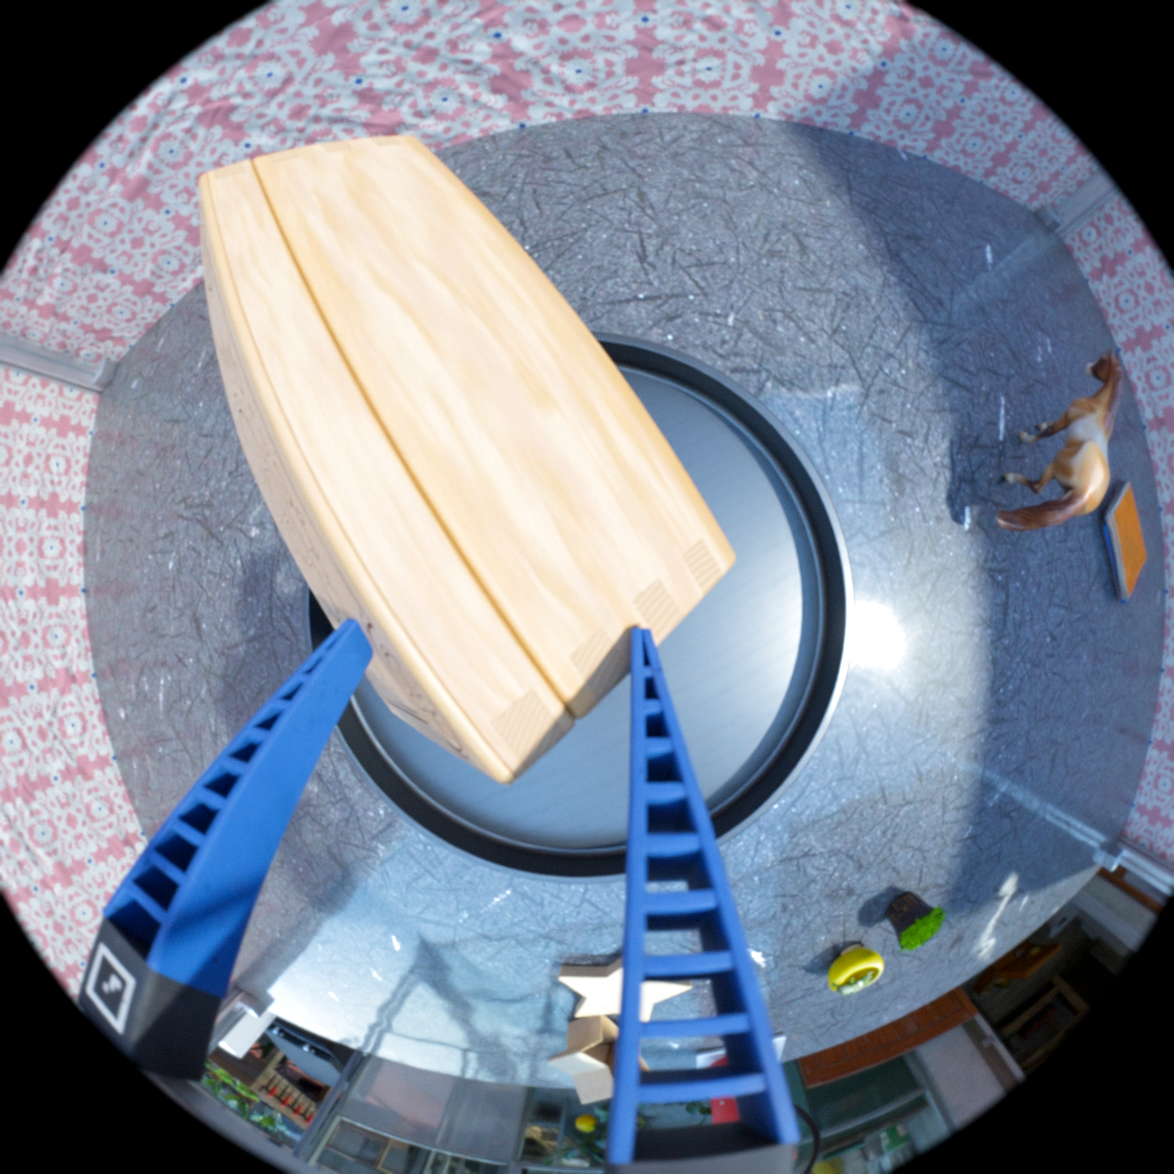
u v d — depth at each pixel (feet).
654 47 0.608
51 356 0.689
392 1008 1.106
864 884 0.958
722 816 0.944
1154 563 0.774
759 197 0.947
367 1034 1.136
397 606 0.224
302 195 0.218
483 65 0.641
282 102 0.476
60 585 1.042
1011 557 0.907
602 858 0.973
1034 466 0.886
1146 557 0.715
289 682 0.246
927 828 0.940
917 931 0.775
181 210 0.667
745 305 0.965
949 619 0.934
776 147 0.928
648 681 0.257
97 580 1.204
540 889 1.034
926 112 0.552
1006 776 0.908
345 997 1.128
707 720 0.974
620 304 0.991
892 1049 1.624
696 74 0.732
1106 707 0.838
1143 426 0.750
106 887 0.762
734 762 0.970
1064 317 0.814
